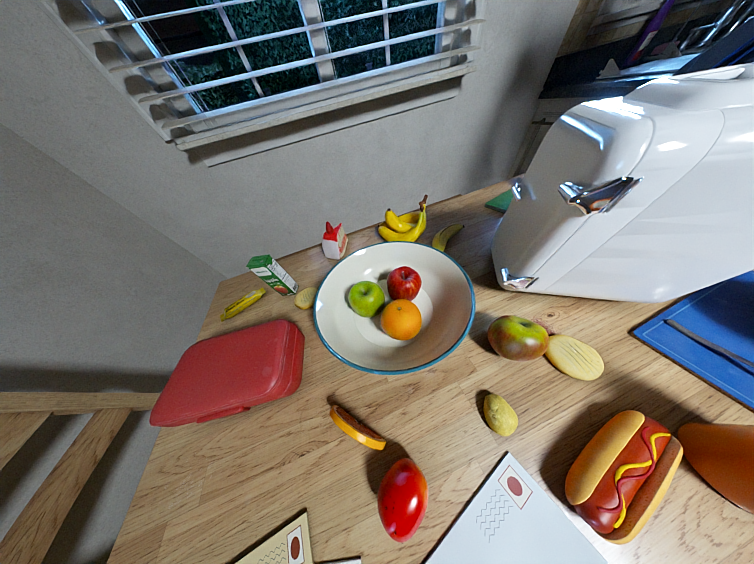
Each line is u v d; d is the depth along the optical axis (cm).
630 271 21.3
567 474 17.5
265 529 19.4
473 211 53.2
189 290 79.8
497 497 17.9
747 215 14.6
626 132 13.8
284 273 39.2
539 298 31.5
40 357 39.6
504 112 92.4
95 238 56.3
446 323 27.9
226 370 24.9
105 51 44.4
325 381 28.5
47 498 29.8
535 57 79.3
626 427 17.9
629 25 82.4
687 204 15.0
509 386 24.0
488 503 17.8
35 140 50.9
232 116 63.2
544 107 93.6
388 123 78.0
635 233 17.7
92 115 51.2
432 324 30.1
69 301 46.5
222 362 25.8
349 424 20.5
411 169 97.2
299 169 78.8
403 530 15.1
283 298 42.7
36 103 47.0
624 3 79.9
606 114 16.1
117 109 51.9
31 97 46.2
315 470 21.8
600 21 75.0
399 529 15.1
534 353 21.5
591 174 15.8
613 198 15.8
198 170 67.5
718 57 40.2
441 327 28.1
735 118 11.9
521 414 21.9
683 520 15.6
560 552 15.4
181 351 67.1
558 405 21.9
